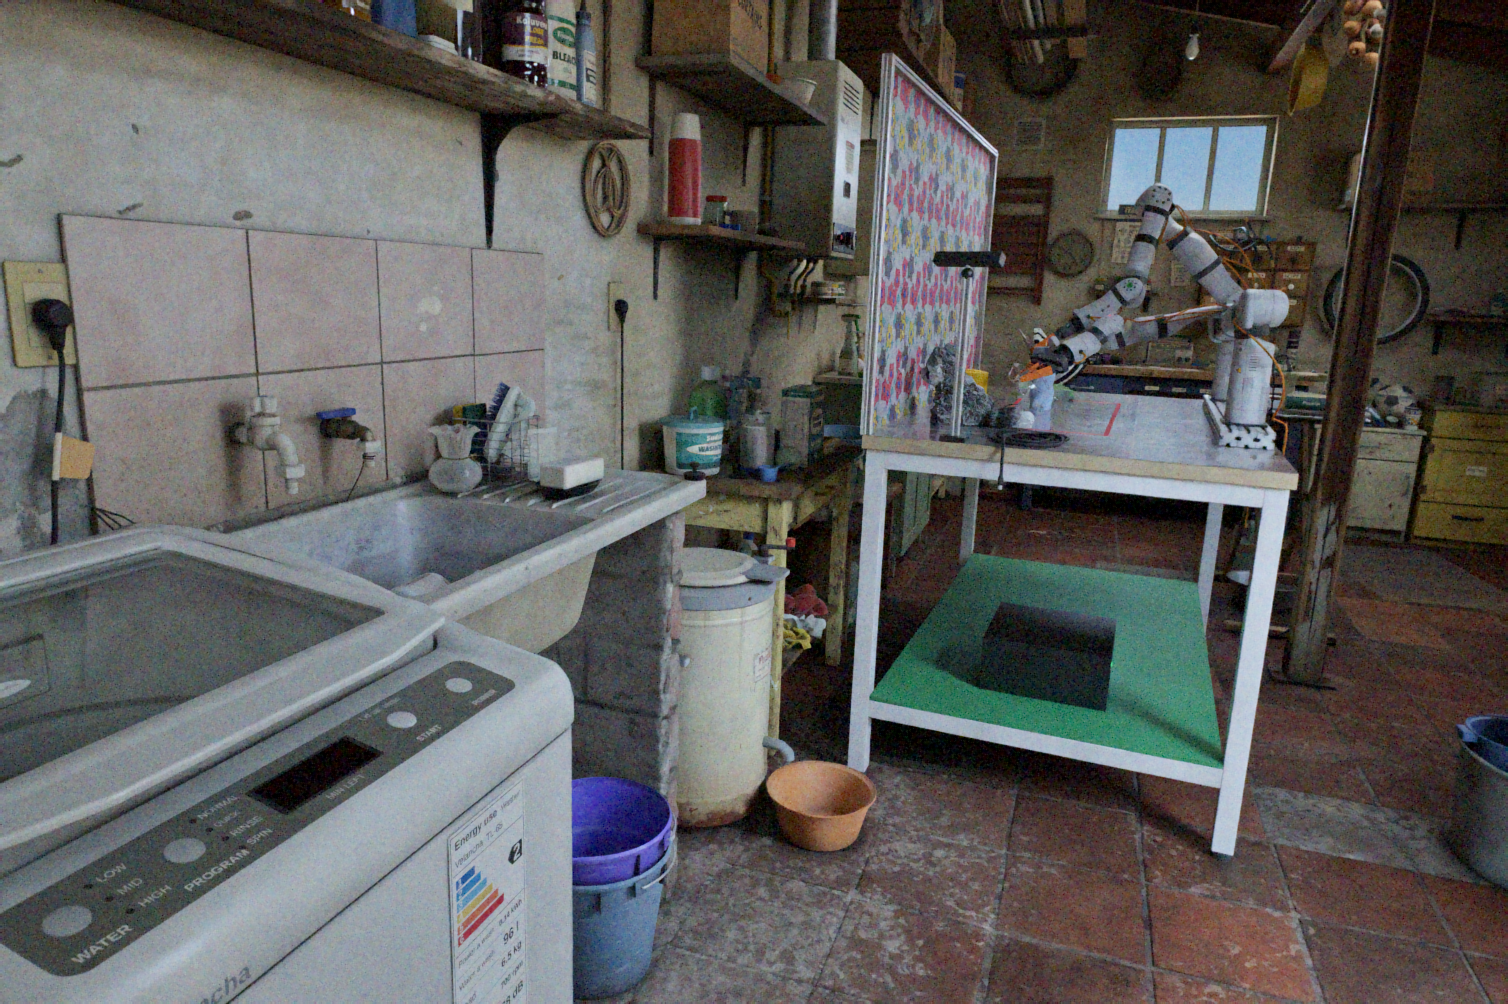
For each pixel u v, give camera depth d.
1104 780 2.555
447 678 0.818
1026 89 5.834
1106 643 2.489
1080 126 5.772
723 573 2.144
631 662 1.886
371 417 1.627
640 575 1.845
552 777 0.866
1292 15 4.655
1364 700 3.134
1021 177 5.936
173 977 0.505
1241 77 5.447
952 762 2.617
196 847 0.570
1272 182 5.491
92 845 0.560
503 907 0.808
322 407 1.520
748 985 1.760
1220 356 3.005
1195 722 2.376
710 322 3.043
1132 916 1.994
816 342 4.229
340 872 0.614
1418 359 5.412
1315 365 5.589
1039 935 1.925
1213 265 2.972
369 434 1.505
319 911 0.598
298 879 0.585
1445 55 4.783
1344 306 3.039
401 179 1.653
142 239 1.207
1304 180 5.437
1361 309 2.994
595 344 2.355
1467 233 5.228
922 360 2.865
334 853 0.613
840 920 1.954
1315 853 2.246
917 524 4.600
